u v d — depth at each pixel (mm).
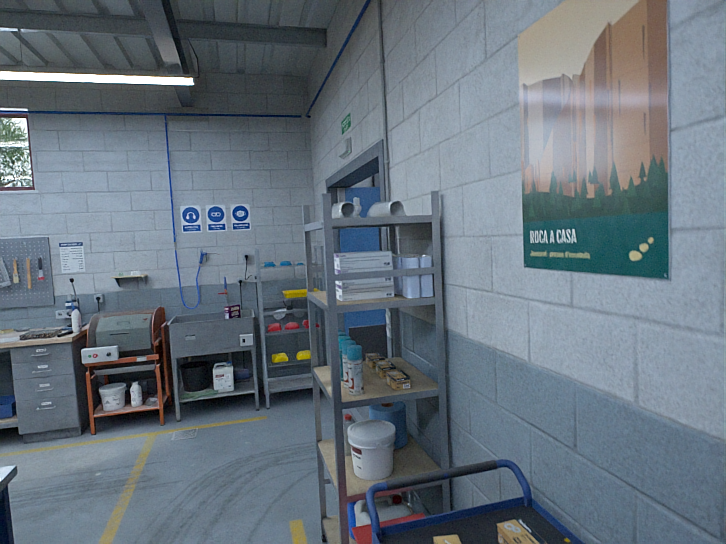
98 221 4569
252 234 4957
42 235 4453
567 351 1266
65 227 4498
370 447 2006
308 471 3237
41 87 4386
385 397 1936
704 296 880
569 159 1202
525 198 1395
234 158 4868
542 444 1401
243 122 4872
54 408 3944
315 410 2452
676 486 965
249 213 4933
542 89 1286
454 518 1333
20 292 4409
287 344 5117
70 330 4042
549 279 1319
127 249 4650
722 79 821
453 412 1996
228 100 4822
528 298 1423
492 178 1579
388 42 2476
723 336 853
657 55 937
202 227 4823
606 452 1150
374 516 1268
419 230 2231
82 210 4528
